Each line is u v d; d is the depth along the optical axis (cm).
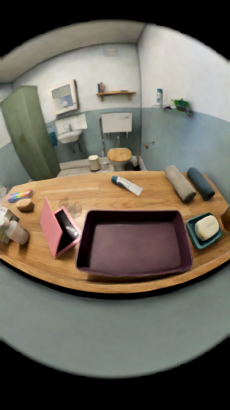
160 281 12.2
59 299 9.4
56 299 9.0
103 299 13.4
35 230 25.5
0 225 15.2
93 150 192.8
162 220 24.9
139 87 97.1
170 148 76.4
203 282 10.4
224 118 16.3
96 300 12.4
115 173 41.1
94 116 140.8
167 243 20.7
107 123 136.6
